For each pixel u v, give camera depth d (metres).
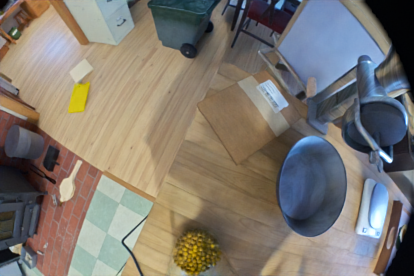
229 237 0.259
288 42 0.665
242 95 0.303
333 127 0.297
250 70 1.351
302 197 0.268
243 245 0.255
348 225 0.250
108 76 1.349
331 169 0.257
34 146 1.091
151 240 0.258
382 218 0.217
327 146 0.245
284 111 0.298
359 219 0.240
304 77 0.698
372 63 0.123
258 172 0.280
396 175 0.609
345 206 0.260
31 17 1.768
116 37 1.345
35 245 1.033
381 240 0.227
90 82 1.343
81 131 1.248
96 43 1.452
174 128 1.244
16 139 0.890
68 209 1.122
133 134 1.238
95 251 1.058
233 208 0.269
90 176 1.178
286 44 0.687
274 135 0.288
